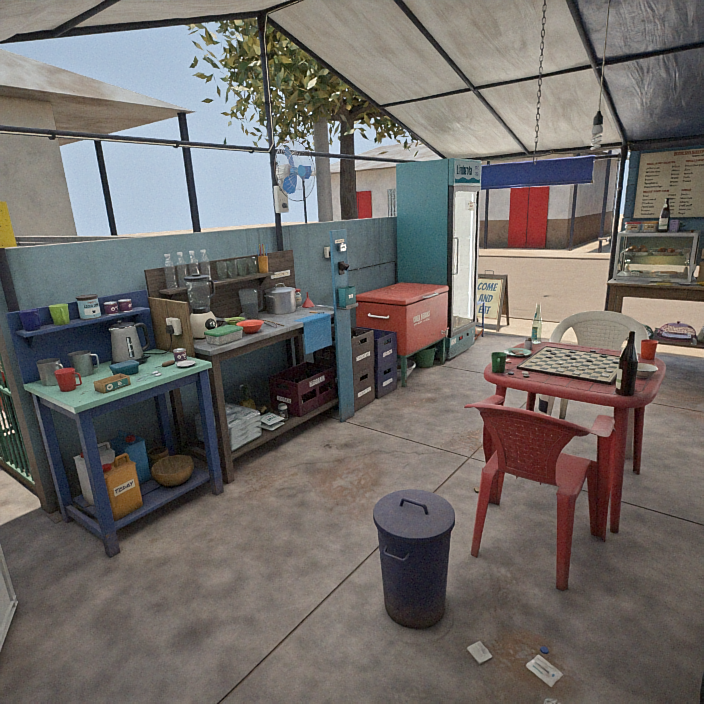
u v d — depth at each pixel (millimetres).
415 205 4735
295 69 6288
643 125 4163
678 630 1820
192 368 2541
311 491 2821
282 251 3696
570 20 2969
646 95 3652
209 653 1815
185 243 3139
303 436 3504
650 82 3485
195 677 1724
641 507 2547
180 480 2676
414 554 1753
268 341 3047
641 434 2754
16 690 1707
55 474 2542
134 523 2603
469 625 1883
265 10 3244
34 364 2434
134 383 2353
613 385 2293
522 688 1632
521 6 2842
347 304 3415
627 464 2948
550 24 2990
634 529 2377
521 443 1976
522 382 2391
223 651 1821
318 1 3089
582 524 2430
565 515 1980
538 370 2500
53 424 2499
